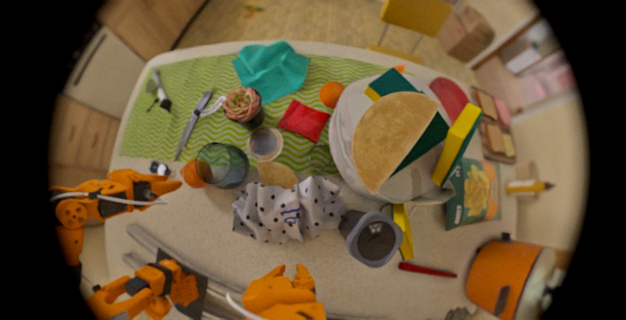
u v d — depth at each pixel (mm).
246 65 348
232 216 301
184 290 214
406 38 1432
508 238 278
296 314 86
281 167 299
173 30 993
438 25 562
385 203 332
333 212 292
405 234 223
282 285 115
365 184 177
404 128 160
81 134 442
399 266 302
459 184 306
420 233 327
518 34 729
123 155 289
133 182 123
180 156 309
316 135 333
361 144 177
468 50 1279
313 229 274
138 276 137
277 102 348
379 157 171
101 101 548
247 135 330
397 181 215
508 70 1744
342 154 244
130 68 713
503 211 361
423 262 315
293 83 358
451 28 1248
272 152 313
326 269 299
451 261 320
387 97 166
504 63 1679
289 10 1363
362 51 399
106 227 246
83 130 456
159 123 315
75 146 408
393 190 215
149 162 298
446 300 298
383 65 396
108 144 662
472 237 336
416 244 322
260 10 1311
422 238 325
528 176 705
